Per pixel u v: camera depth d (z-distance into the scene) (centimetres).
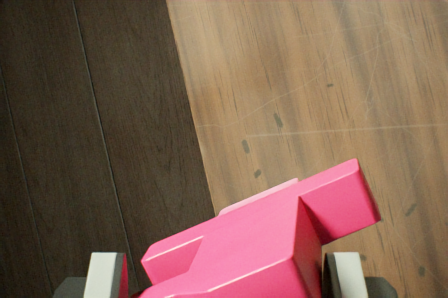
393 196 32.7
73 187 136.9
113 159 132.8
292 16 33.9
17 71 140.0
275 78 34.4
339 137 33.4
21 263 143.6
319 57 33.5
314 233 23.2
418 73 31.8
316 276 20.2
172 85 126.7
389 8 32.0
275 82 34.5
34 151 139.9
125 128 131.2
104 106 132.6
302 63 33.9
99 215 135.0
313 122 33.9
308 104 33.9
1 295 146.5
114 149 132.5
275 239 20.0
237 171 35.6
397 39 32.0
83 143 135.1
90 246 136.5
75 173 136.4
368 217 23.3
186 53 36.2
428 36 31.4
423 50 31.6
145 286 132.3
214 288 18.4
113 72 131.3
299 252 19.3
